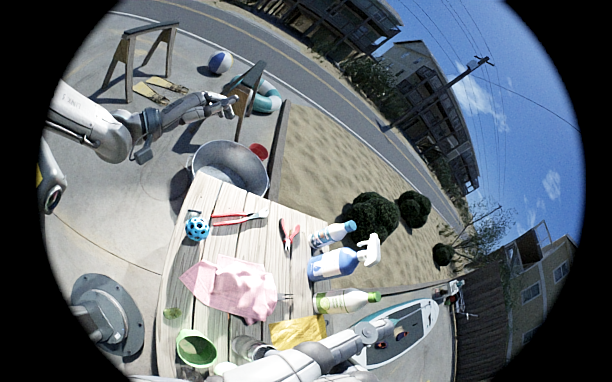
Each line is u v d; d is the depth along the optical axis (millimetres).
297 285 545
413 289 2449
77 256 366
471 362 1882
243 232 531
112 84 893
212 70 2010
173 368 163
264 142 2089
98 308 281
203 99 260
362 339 71
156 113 212
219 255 440
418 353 1742
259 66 1458
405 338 1578
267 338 374
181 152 1299
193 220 394
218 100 286
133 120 182
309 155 2585
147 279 696
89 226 525
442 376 1656
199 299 335
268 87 2490
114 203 735
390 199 3882
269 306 432
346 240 2134
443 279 3848
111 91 880
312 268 583
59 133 53
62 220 340
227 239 483
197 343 254
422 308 2224
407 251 3175
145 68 1275
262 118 2315
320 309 505
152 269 754
